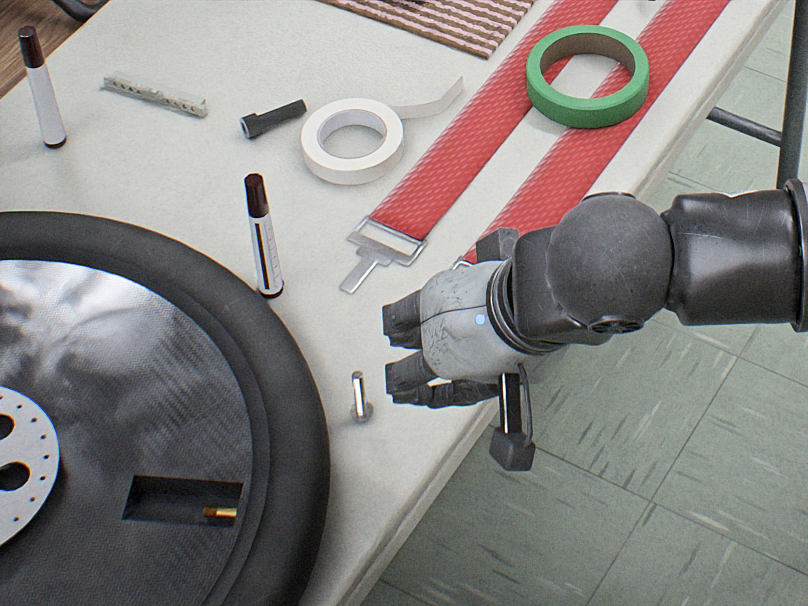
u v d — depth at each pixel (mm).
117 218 1457
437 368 1125
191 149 1511
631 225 1017
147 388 1298
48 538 1209
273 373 1297
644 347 2288
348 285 1404
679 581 2054
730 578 2056
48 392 1294
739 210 1023
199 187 1481
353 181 1480
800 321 1021
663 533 2098
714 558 2074
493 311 1093
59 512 1223
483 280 1116
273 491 1230
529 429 1093
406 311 1168
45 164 1499
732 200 1031
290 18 1626
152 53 1594
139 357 1318
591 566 2067
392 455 1297
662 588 2047
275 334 1322
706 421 2208
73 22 1800
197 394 1295
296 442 1254
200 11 1633
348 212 1462
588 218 1021
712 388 2243
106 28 1617
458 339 1110
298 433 1260
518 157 1505
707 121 2571
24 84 1566
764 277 1010
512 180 1487
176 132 1525
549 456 2172
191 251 1380
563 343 1091
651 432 2197
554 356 1145
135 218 1457
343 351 1363
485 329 1104
